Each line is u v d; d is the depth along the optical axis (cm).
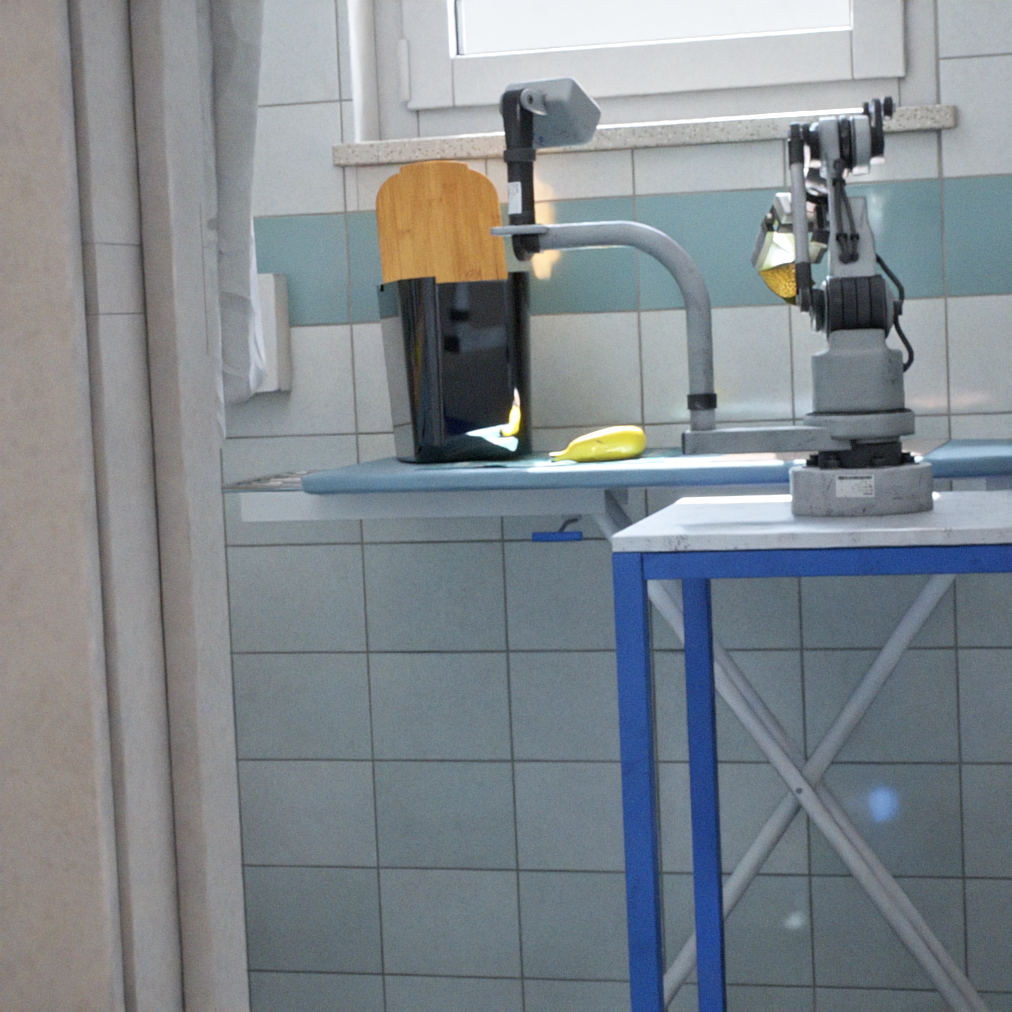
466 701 342.7
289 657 349.1
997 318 319.3
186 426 106.2
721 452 253.4
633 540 239.0
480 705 342.2
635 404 332.9
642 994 242.6
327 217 342.1
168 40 105.2
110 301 102.7
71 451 101.0
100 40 102.3
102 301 101.9
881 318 250.7
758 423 328.7
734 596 331.5
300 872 351.4
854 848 301.9
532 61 341.4
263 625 349.7
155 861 105.8
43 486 101.5
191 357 106.9
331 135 340.9
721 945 282.6
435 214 319.8
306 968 352.4
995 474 281.9
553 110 260.7
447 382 306.4
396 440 320.2
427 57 345.3
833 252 254.4
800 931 333.0
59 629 101.9
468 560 340.9
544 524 337.6
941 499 265.1
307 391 345.0
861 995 331.5
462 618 341.8
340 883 350.0
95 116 101.7
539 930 342.7
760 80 333.3
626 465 291.6
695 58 335.4
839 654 328.4
